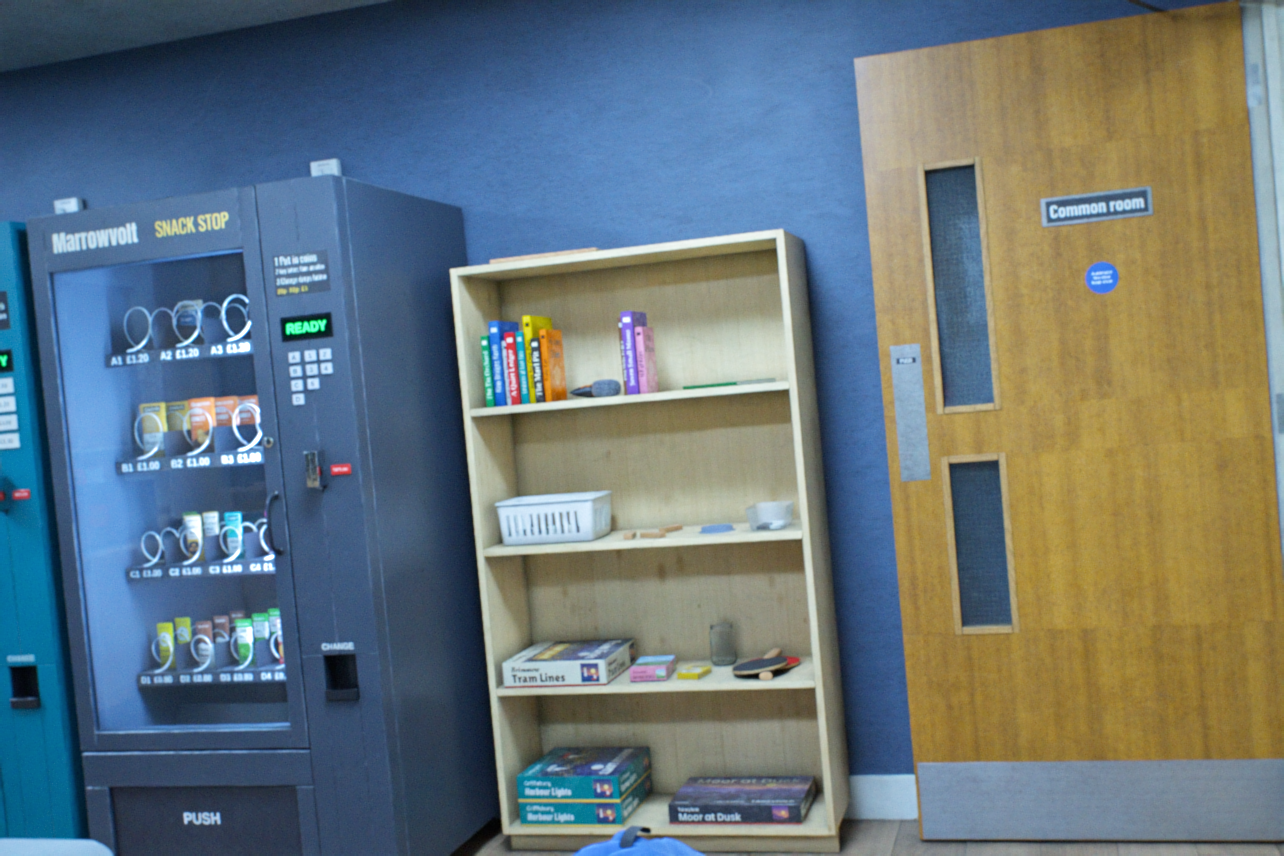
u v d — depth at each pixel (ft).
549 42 12.927
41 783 11.776
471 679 12.506
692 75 12.568
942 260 12.046
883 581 12.344
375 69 13.432
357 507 10.799
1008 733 11.461
